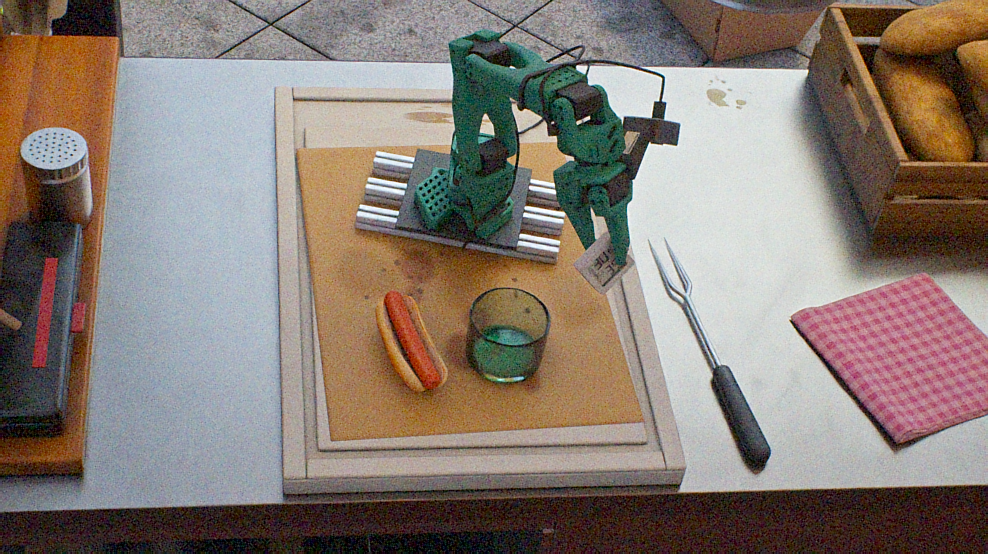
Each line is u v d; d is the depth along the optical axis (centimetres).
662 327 169.4
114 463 148.5
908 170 176.2
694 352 167.3
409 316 157.6
